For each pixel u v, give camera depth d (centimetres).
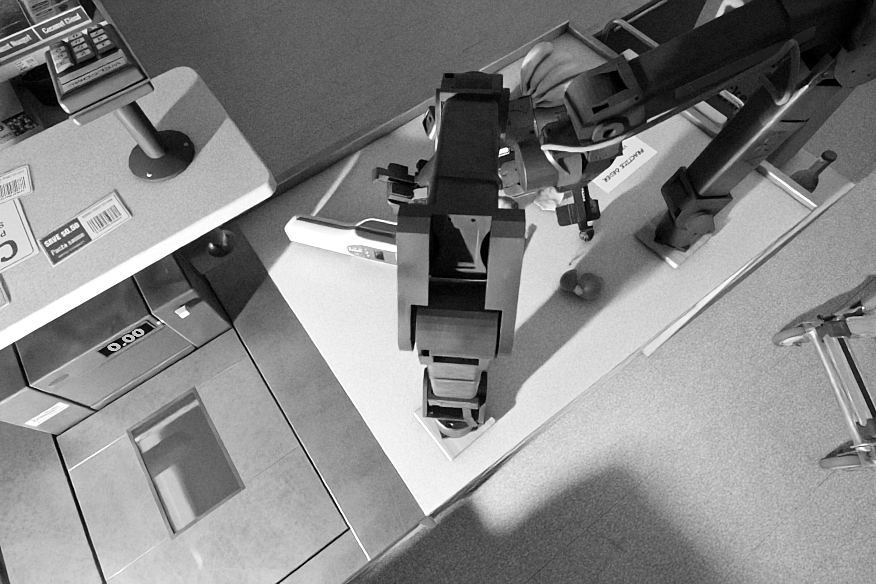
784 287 170.6
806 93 52.5
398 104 219.6
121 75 49.7
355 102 221.6
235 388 75.7
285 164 207.8
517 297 33.5
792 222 83.1
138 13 259.5
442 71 227.3
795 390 155.0
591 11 240.1
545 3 244.6
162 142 65.7
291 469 70.0
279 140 214.0
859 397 126.6
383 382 74.8
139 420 74.3
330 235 80.7
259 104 224.5
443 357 40.0
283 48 240.6
